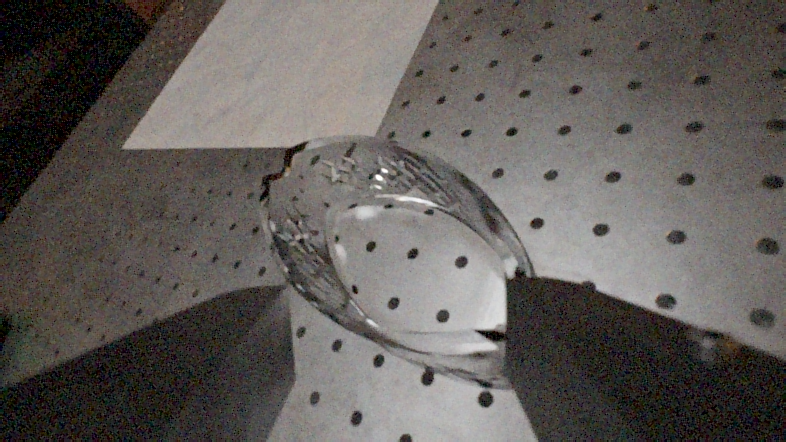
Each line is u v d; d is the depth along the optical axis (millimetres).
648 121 188
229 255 290
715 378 58
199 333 81
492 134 229
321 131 308
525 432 153
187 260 311
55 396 61
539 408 82
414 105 272
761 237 147
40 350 352
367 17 358
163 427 52
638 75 203
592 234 176
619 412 51
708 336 64
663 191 170
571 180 193
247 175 329
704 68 188
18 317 404
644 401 53
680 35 202
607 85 208
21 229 523
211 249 303
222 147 370
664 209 167
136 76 602
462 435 162
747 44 183
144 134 476
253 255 277
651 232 165
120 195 427
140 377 65
